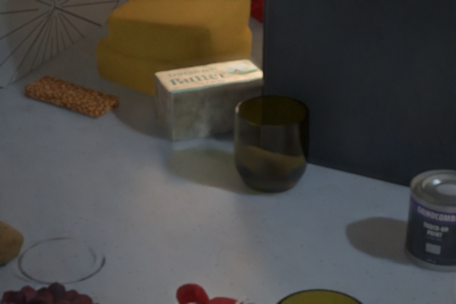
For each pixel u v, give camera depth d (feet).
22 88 4.758
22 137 4.358
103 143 4.322
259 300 3.423
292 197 3.975
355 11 3.856
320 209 3.905
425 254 3.564
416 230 3.561
